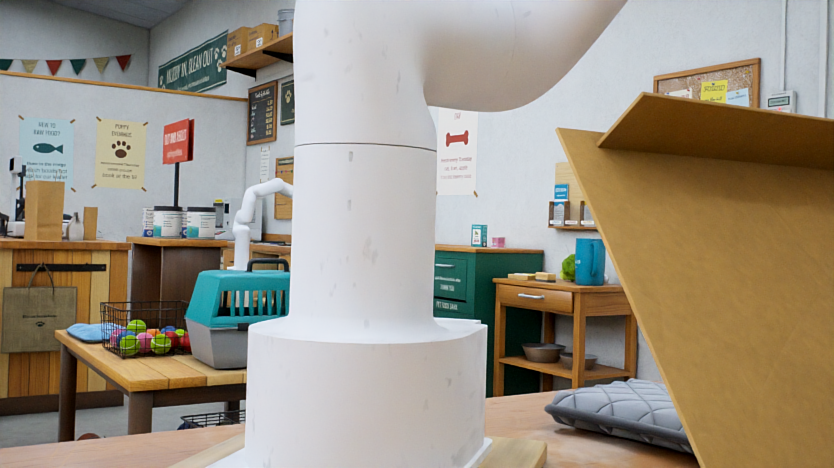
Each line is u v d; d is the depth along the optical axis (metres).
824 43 3.087
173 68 10.204
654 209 0.198
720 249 0.201
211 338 2.555
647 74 3.826
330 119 0.438
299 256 0.451
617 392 0.629
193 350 2.779
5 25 10.272
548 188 4.372
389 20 0.438
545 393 0.764
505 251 4.235
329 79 0.438
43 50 10.504
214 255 3.238
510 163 4.645
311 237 0.443
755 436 0.169
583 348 3.634
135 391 2.409
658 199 0.201
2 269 4.488
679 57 3.674
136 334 2.908
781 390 0.181
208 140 7.871
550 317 4.264
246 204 5.632
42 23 10.496
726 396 0.172
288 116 7.188
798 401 0.181
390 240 0.438
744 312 0.191
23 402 4.544
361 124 0.435
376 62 0.435
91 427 4.306
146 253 3.537
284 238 7.192
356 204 0.435
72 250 4.690
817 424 0.180
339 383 0.412
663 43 3.752
